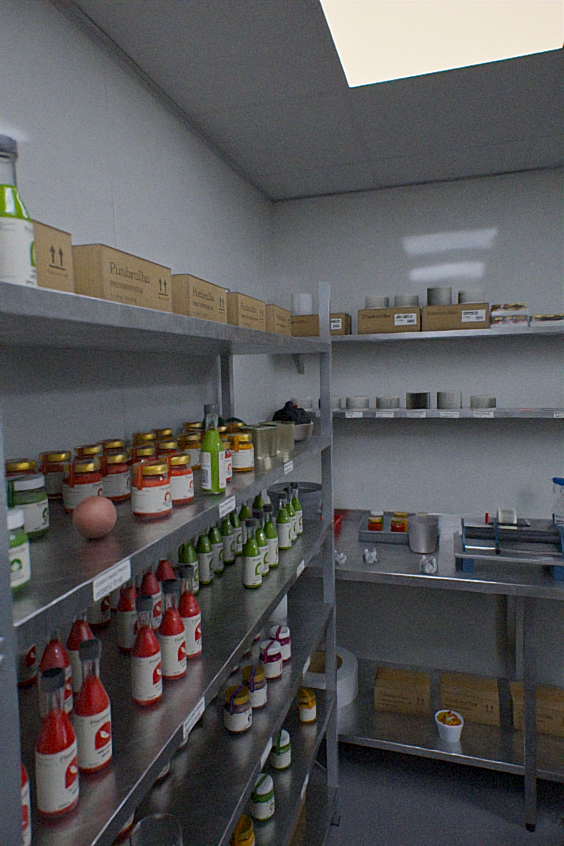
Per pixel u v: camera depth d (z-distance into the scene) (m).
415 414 2.404
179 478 0.975
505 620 2.610
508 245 2.462
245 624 1.180
